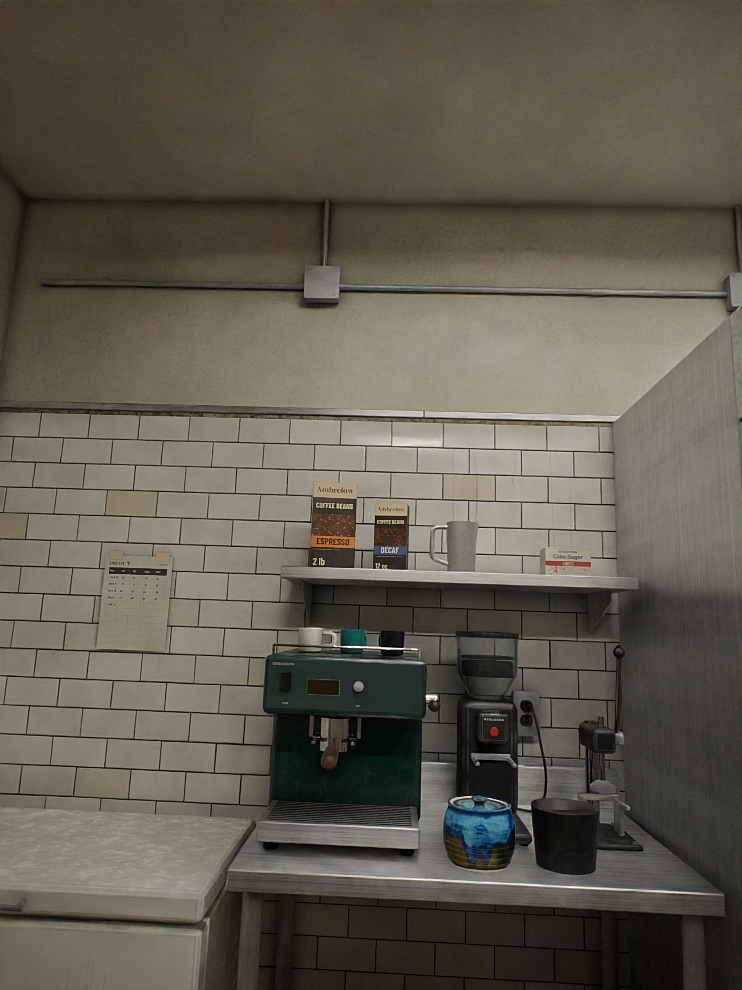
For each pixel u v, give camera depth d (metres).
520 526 2.044
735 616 1.310
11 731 1.978
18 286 2.248
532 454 2.085
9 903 1.315
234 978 1.603
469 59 1.678
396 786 1.595
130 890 1.318
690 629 1.505
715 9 1.521
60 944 1.302
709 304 2.160
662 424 1.697
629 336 2.148
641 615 1.802
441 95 1.794
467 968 1.824
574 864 1.351
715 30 1.573
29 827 1.673
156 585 2.038
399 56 1.677
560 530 2.040
